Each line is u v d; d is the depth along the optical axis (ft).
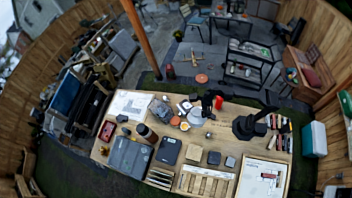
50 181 6.958
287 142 2.473
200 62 7.426
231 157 2.743
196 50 7.910
